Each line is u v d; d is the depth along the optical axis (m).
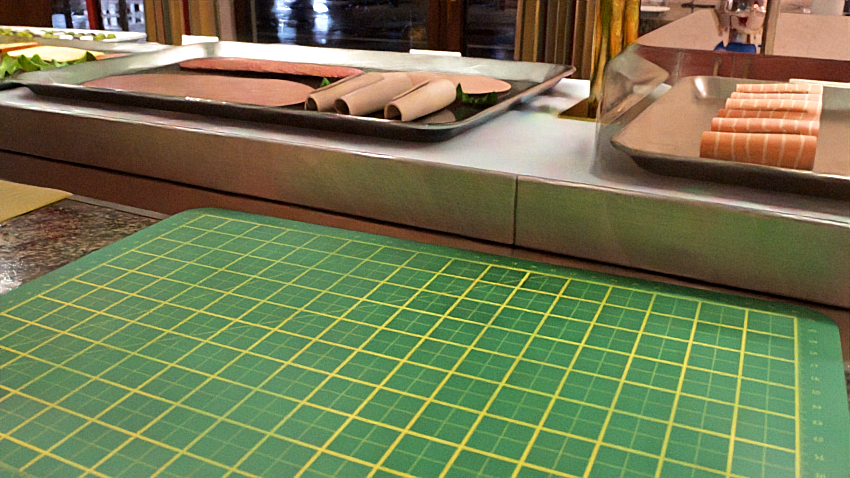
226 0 3.904
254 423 0.318
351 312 0.413
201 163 0.624
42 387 0.343
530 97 0.710
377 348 0.376
